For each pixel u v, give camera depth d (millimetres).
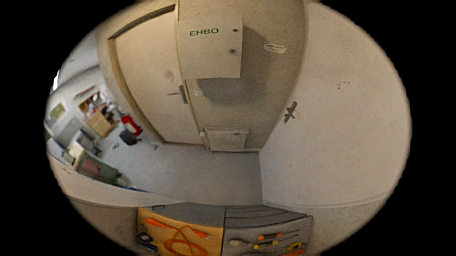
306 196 321
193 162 1337
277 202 592
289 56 423
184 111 999
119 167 1058
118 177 901
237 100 779
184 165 1289
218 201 905
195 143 1565
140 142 1560
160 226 153
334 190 181
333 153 267
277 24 224
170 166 1254
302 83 472
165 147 1516
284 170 653
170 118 1096
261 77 595
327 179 249
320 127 368
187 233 164
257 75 586
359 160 131
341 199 119
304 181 396
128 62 447
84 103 808
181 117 1077
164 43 392
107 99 1352
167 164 1275
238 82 645
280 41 340
